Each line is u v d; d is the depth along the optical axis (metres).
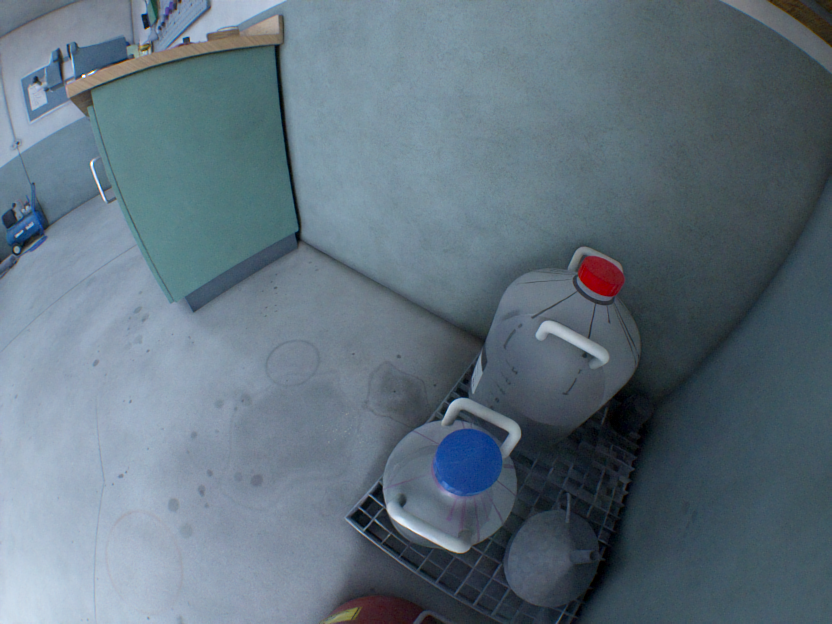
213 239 0.896
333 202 1.014
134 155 0.532
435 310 1.003
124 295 0.995
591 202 0.505
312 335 0.919
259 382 0.778
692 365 0.505
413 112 0.627
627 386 0.665
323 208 1.072
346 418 0.726
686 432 0.424
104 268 1.140
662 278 0.479
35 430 0.451
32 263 1.195
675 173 0.363
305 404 0.744
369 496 0.517
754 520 0.142
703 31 0.179
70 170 1.719
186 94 0.563
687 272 0.433
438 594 0.429
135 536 0.389
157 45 1.176
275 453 0.636
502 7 0.363
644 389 0.631
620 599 0.271
